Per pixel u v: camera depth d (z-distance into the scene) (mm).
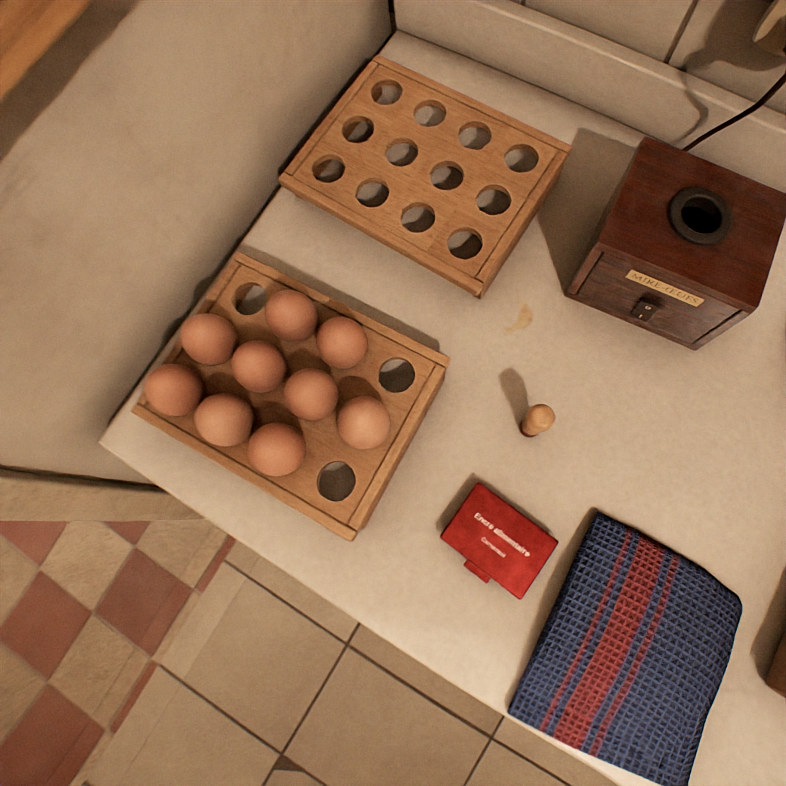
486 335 500
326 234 539
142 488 644
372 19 591
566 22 503
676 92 481
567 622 411
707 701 391
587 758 403
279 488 433
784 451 454
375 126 521
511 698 419
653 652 401
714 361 480
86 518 558
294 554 459
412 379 493
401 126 520
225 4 401
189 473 483
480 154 506
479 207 536
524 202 488
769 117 458
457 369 493
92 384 487
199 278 551
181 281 528
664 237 401
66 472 512
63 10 248
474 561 433
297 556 458
